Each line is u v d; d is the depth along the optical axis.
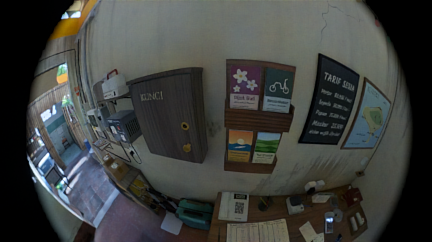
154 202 1.156
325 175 0.513
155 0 0.196
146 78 0.298
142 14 0.232
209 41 0.301
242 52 0.305
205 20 0.258
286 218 0.506
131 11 0.210
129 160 0.873
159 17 0.250
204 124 0.456
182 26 0.276
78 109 0.579
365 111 0.227
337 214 0.353
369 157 0.333
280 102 0.338
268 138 0.430
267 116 0.347
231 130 0.447
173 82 0.300
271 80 0.315
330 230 0.271
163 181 0.888
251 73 0.319
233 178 0.642
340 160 0.427
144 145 0.658
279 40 0.254
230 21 0.251
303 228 0.399
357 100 0.240
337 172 0.482
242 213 0.569
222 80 0.369
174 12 0.240
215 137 0.503
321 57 0.226
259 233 0.450
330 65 0.226
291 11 0.176
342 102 0.273
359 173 0.397
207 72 0.362
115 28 0.252
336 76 0.236
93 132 0.854
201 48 0.318
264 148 0.452
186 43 0.312
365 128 0.263
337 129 0.337
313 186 0.528
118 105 0.524
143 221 0.929
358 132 0.294
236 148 0.477
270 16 0.212
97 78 0.439
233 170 0.514
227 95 0.385
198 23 0.266
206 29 0.277
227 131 0.463
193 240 0.842
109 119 0.424
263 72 0.319
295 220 0.472
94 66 0.386
